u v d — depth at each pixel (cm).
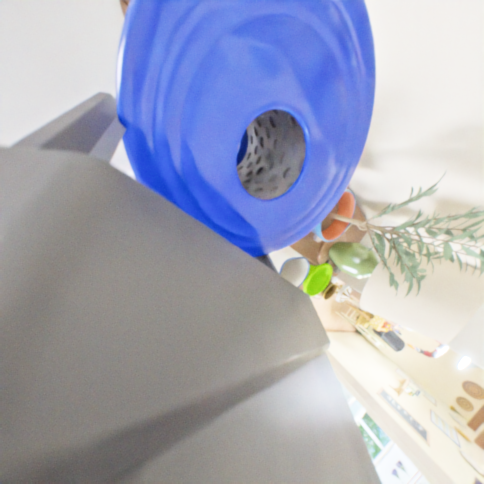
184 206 6.6
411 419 225.4
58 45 11.0
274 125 10.4
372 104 7.2
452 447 221.8
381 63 25.6
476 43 19.3
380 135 36.5
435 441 211.8
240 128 5.8
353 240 80.2
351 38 5.5
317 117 6.6
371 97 7.0
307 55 5.3
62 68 11.3
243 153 15.5
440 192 41.2
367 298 48.5
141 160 5.2
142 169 5.4
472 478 185.7
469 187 35.8
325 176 8.4
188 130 5.3
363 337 513.7
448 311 36.8
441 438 226.9
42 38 10.5
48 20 10.5
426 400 326.7
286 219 9.1
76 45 11.6
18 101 10.6
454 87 23.5
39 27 10.3
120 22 14.4
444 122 27.9
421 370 415.8
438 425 255.3
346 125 7.3
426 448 188.2
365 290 47.9
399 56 23.8
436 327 38.9
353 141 7.9
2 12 9.4
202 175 6.2
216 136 5.6
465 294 35.9
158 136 5.1
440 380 390.9
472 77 21.8
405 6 19.7
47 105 11.3
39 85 10.9
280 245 10.1
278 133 10.2
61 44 11.1
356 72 6.2
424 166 37.3
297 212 9.1
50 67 11.0
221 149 5.9
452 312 36.4
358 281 87.1
